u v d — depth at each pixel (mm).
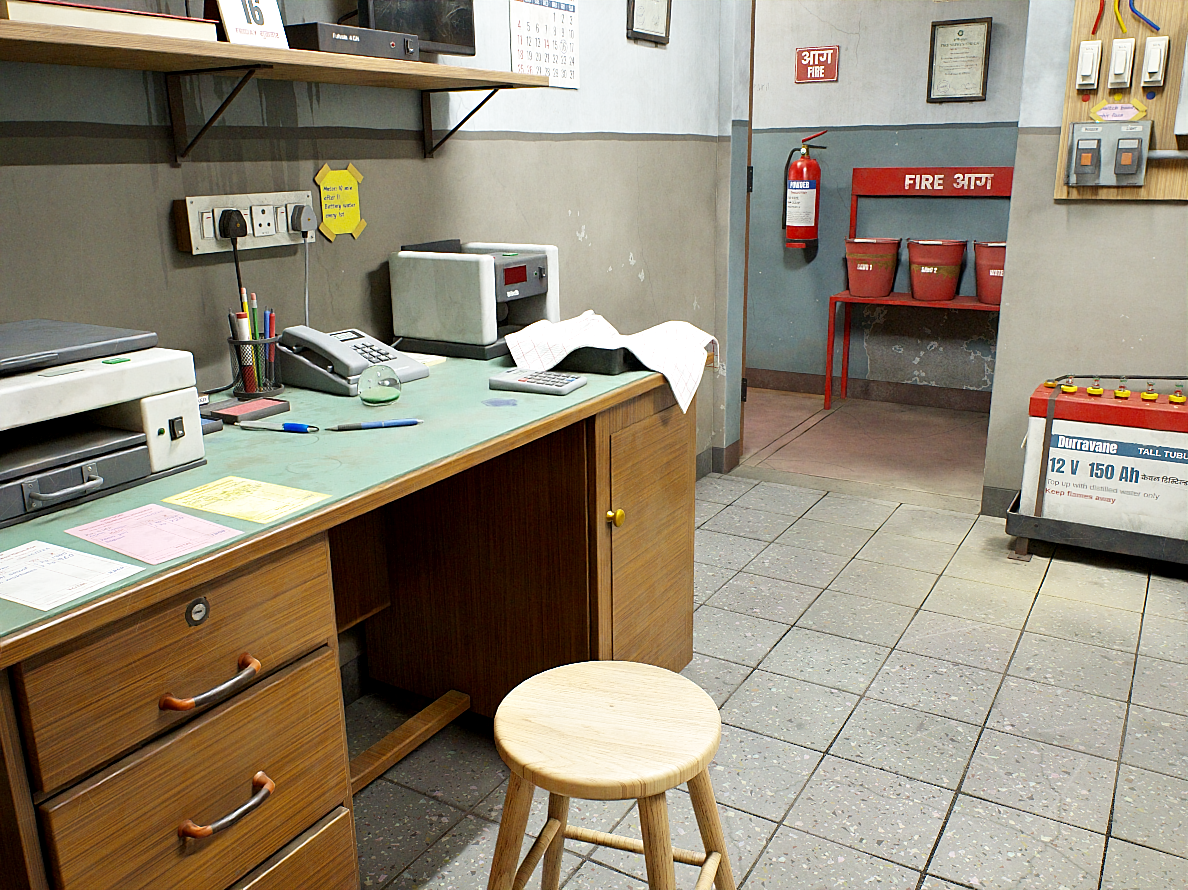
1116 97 2763
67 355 1188
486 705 2003
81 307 1535
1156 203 2792
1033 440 2844
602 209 2816
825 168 4608
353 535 1954
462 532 1923
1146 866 1652
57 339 1241
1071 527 2815
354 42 1632
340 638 2125
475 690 2009
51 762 927
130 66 1487
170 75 1592
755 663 2328
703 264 3435
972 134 4254
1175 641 2401
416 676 2090
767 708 2139
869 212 4554
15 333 1290
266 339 1651
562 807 1481
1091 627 2478
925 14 4235
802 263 4773
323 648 1233
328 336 1728
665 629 2057
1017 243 2999
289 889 1219
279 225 1780
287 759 1188
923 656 2350
